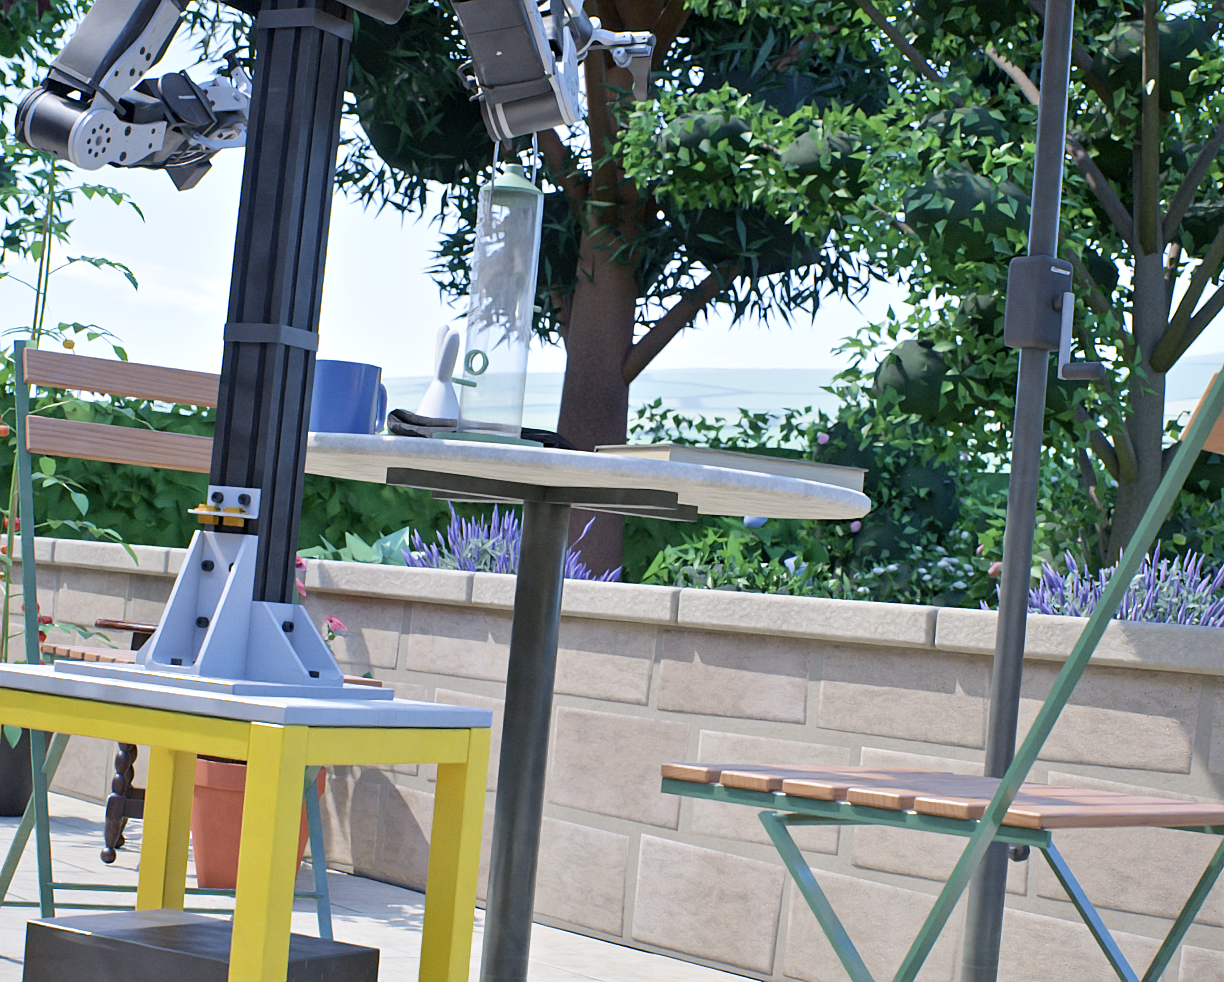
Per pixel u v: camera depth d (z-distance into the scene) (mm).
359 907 4409
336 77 2216
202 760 4366
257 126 2189
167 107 2320
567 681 4429
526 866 2647
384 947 3934
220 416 2177
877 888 3772
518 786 2647
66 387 3530
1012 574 3146
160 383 3611
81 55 2230
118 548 5784
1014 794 1746
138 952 2063
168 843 2338
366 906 4432
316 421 2683
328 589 5040
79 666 2094
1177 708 3361
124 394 3574
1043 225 3169
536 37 2220
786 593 4977
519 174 2447
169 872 2341
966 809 1789
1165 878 3343
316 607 5118
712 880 4067
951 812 1797
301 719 1959
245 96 2465
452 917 2181
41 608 6144
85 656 3194
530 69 2228
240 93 2427
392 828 4815
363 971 2159
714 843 4079
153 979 2053
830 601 3887
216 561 2157
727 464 2571
